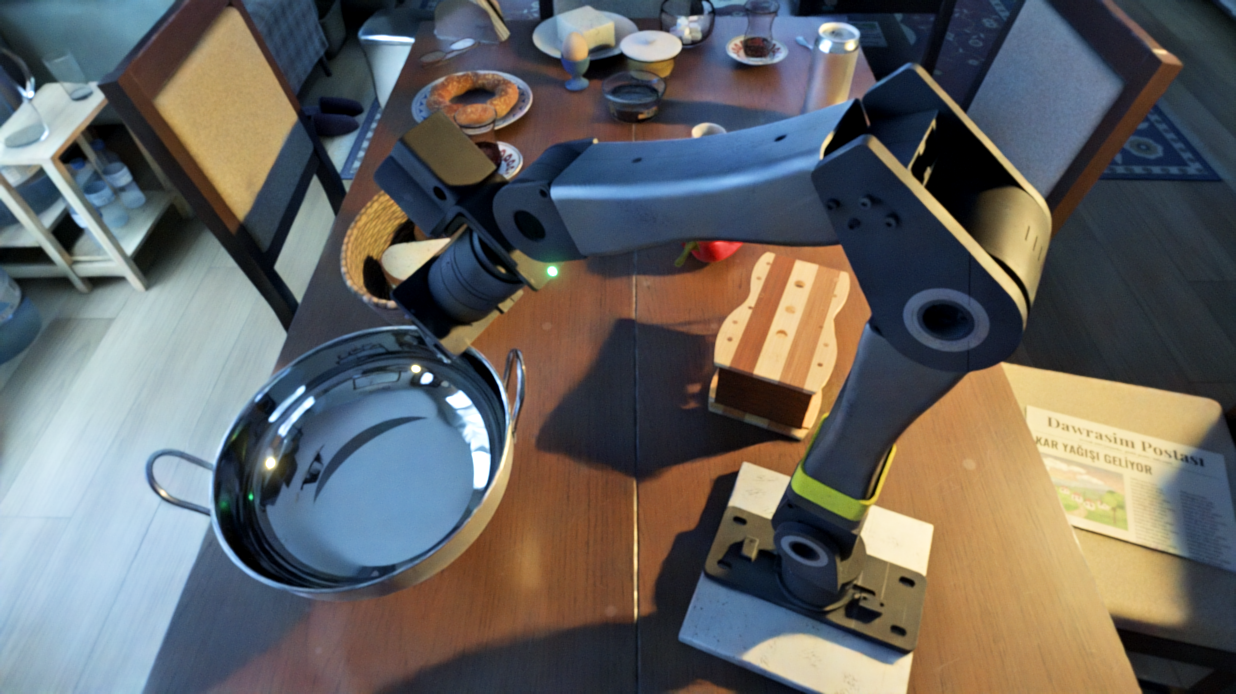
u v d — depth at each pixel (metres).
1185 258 2.031
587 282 0.897
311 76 2.773
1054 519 0.676
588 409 0.768
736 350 0.708
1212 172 2.301
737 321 0.733
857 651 0.585
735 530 0.647
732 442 0.739
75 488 1.573
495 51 1.299
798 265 0.787
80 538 1.493
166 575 1.439
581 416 0.762
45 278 2.031
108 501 1.552
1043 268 2.008
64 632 1.362
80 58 1.997
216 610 0.627
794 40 1.315
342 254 0.819
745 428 0.750
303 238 2.129
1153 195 2.226
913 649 0.576
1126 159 2.349
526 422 0.758
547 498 0.698
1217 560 0.930
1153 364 1.774
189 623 0.620
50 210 1.918
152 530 1.505
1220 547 0.942
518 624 0.618
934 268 0.297
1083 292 1.943
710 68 1.248
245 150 1.140
